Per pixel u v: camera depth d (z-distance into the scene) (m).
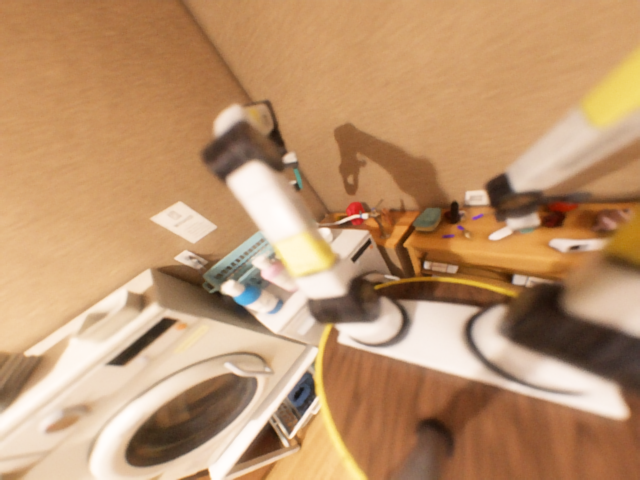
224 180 0.296
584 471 0.238
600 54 0.366
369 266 0.835
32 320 0.603
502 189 0.340
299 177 0.660
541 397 0.296
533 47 0.394
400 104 0.594
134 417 0.420
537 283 0.231
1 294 0.551
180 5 0.629
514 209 0.379
